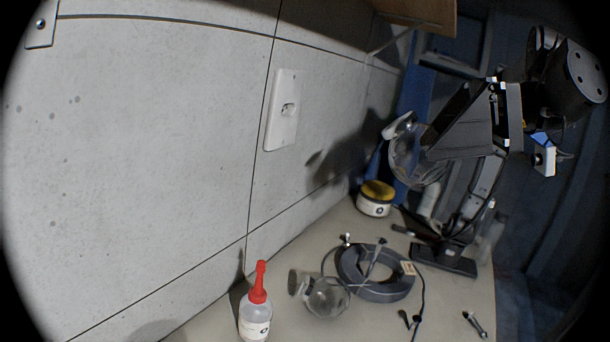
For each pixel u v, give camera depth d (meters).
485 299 0.485
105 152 0.190
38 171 0.134
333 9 0.430
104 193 0.199
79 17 0.124
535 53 0.224
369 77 0.715
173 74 0.227
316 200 0.670
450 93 1.887
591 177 1.352
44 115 0.128
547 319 1.245
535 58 0.224
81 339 0.183
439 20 0.497
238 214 0.402
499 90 0.225
